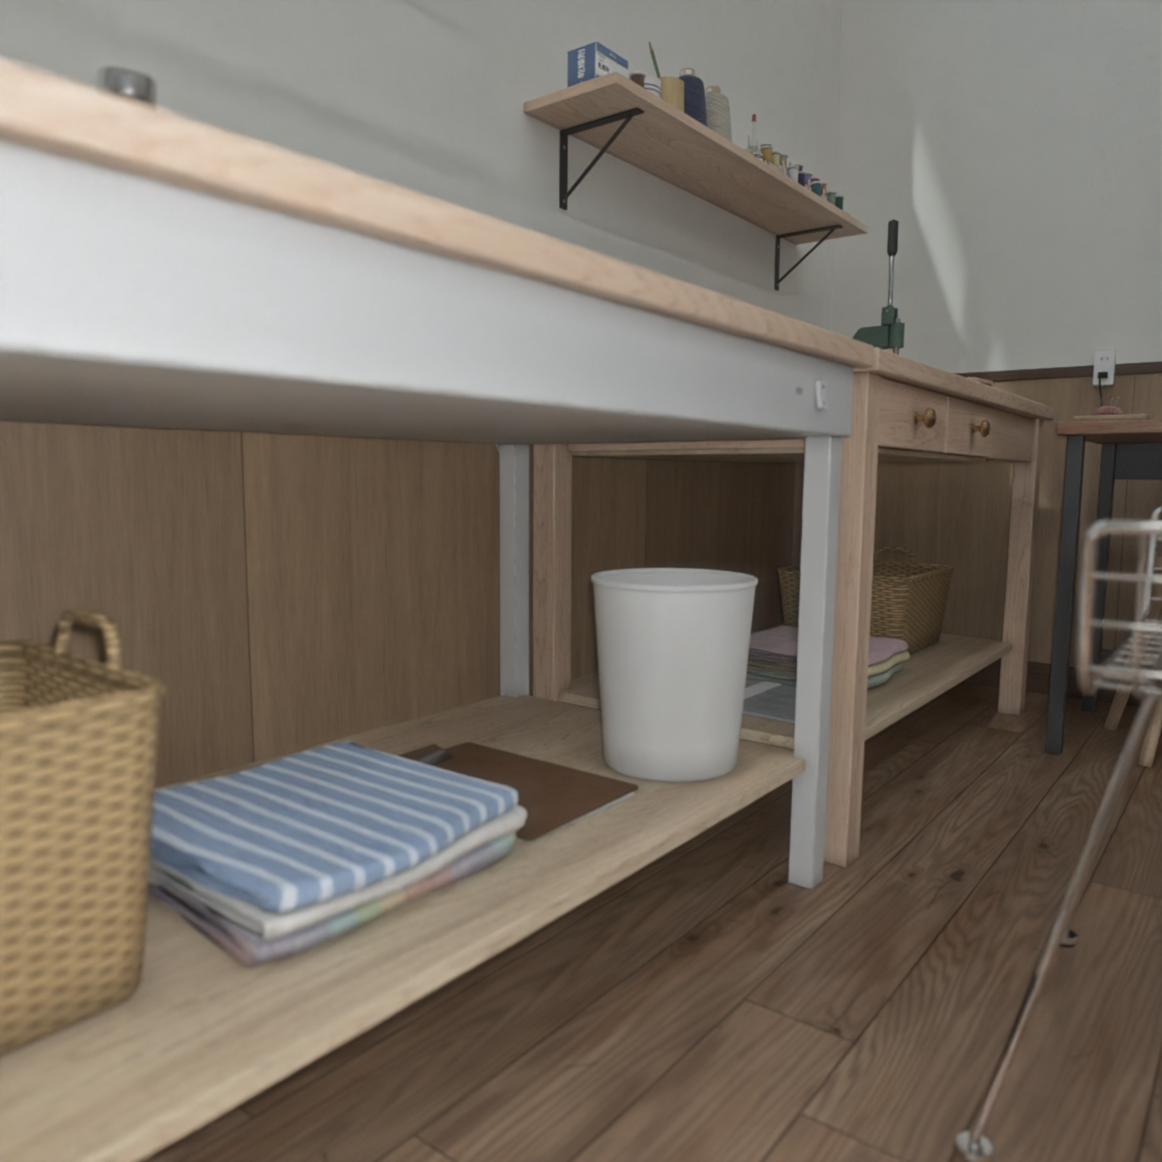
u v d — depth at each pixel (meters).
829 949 1.157
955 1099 0.872
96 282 0.463
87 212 0.456
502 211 1.665
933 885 1.342
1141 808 1.661
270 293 0.542
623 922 1.226
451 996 1.046
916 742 2.082
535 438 1.405
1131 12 2.284
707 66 2.175
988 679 2.656
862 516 1.335
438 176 1.536
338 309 0.582
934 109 2.608
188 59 1.179
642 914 1.249
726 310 0.933
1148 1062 0.926
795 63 2.536
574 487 1.899
